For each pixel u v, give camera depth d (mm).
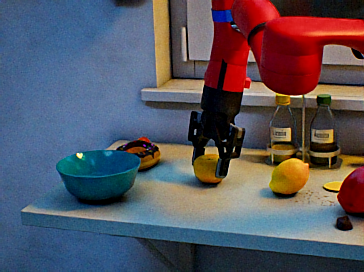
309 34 1162
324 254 1288
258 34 1314
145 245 1609
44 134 1929
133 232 1394
